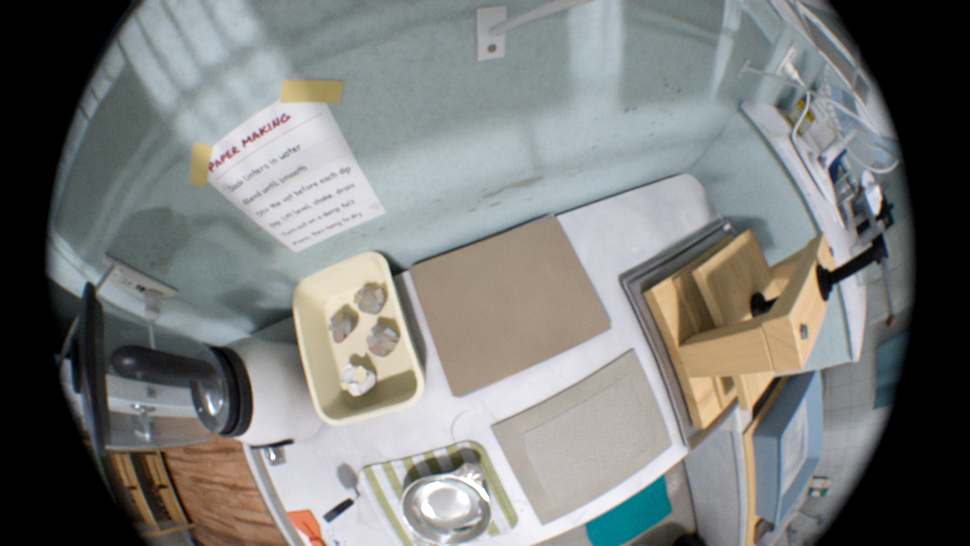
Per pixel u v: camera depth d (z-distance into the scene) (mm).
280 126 142
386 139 206
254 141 138
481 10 124
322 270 341
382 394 349
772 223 338
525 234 418
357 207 265
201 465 725
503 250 409
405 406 280
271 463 214
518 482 300
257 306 339
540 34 156
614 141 329
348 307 396
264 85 109
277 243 249
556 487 292
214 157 124
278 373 255
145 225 107
